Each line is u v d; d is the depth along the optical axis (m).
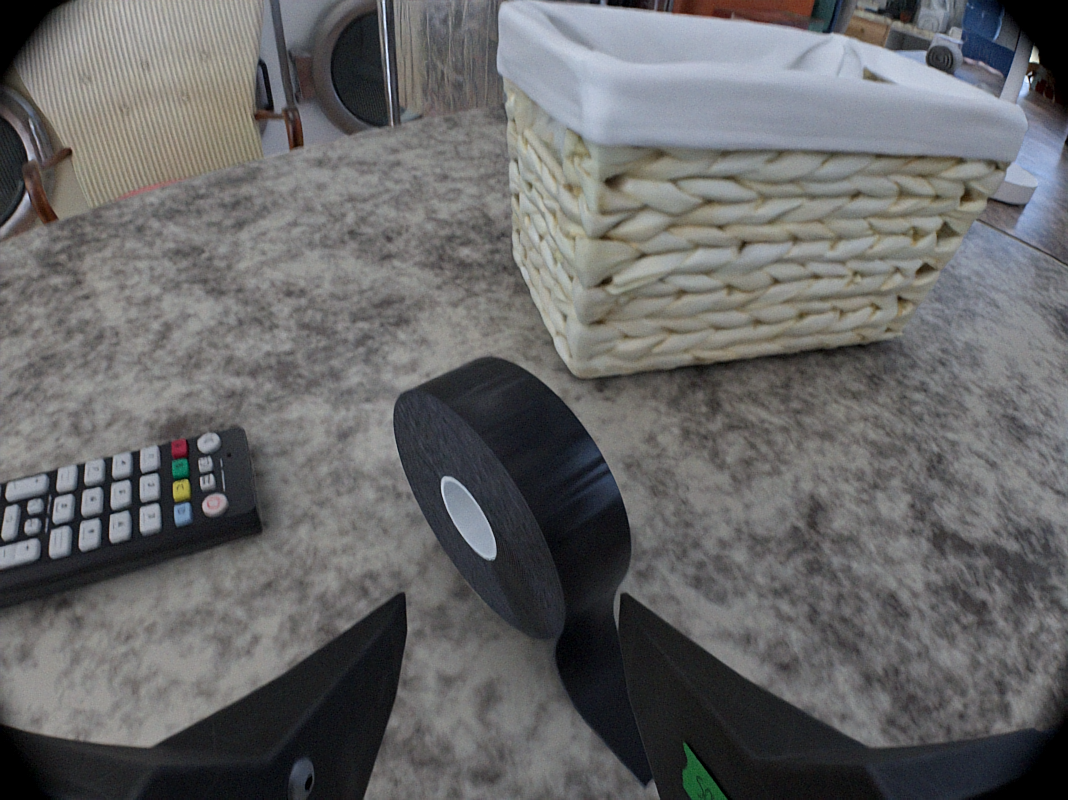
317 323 0.290
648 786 0.147
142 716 0.148
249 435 0.231
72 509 0.177
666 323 0.253
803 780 0.053
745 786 0.064
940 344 0.319
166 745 0.061
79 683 0.151
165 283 0.311
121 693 0.152
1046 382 0.301
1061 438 0.265
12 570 0.157
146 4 1.337
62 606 0.168
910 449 0.251
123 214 0.374
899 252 0.257
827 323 0.278
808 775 0.052
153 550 0.176
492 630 0.178
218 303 0.299
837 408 0.269
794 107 0.183
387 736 0.152
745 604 0.190
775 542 0.209
